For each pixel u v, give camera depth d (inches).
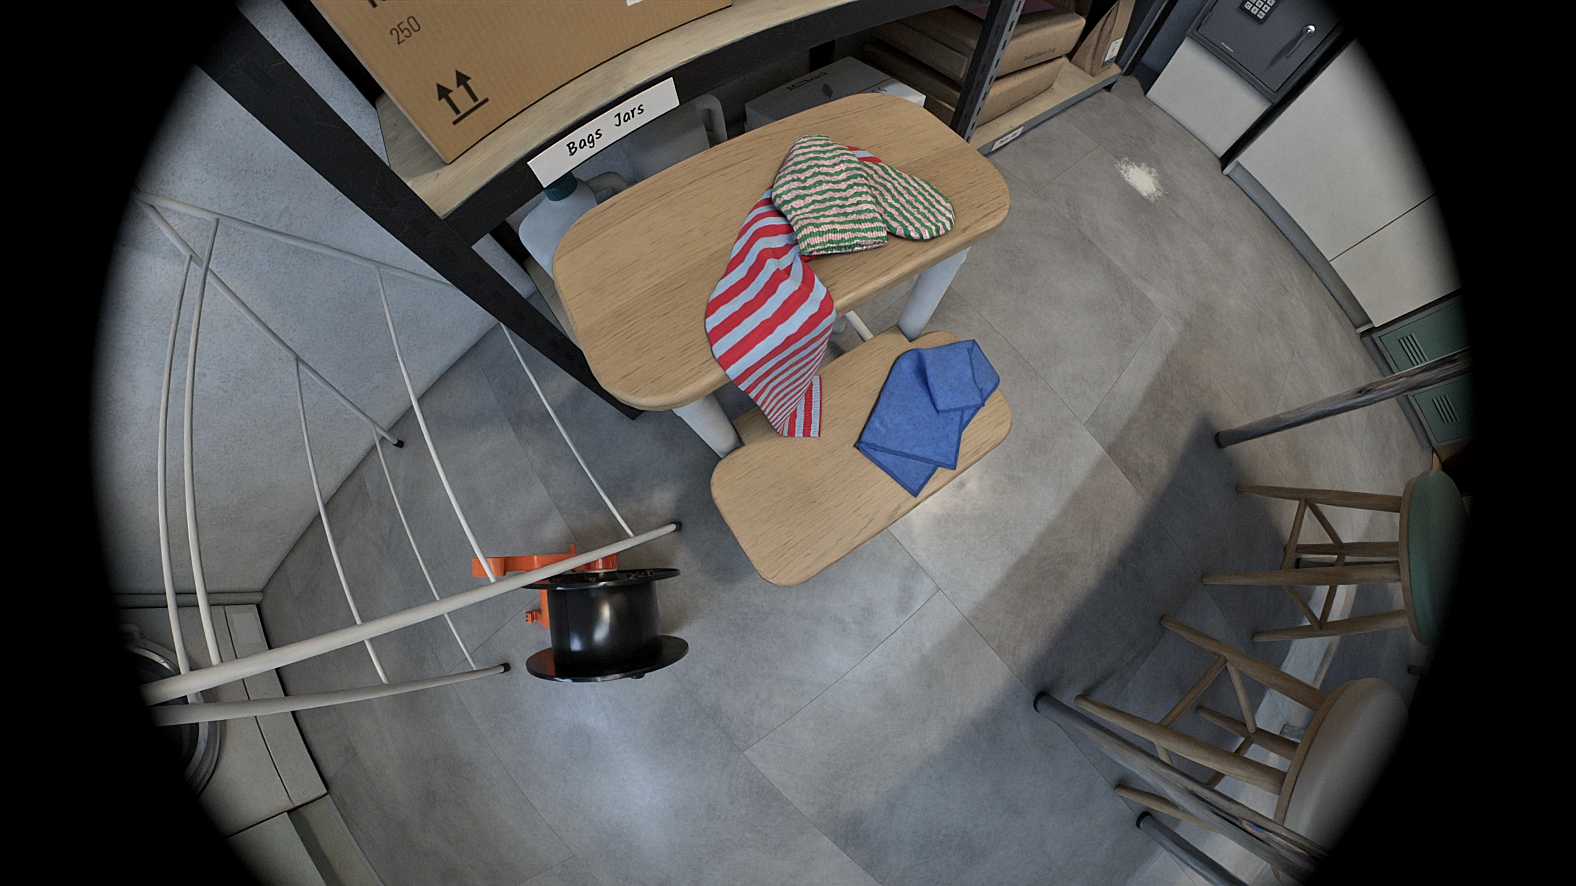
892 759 23.16
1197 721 21.55
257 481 21.06
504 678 25.08
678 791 22.89
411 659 25.26
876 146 12.47
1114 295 31.80
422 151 11.03
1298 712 19.96
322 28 8.85
